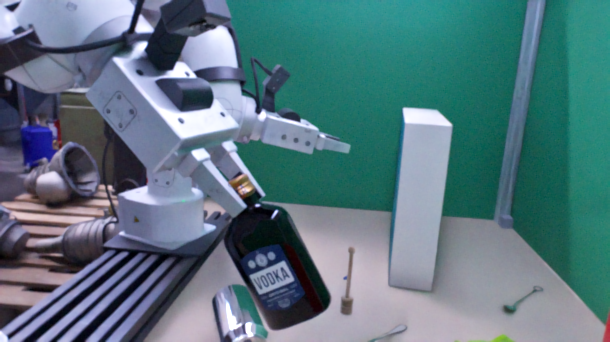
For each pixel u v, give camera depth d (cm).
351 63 114.0
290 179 122.8
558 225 88.9
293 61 115.6
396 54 112.3
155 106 35.5
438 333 66.4
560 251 87.3
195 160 37.1
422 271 78.0
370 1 110.2
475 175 116.9
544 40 102.4
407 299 75.8
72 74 41.3
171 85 37.6
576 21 87.9
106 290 65.8
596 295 73.9
